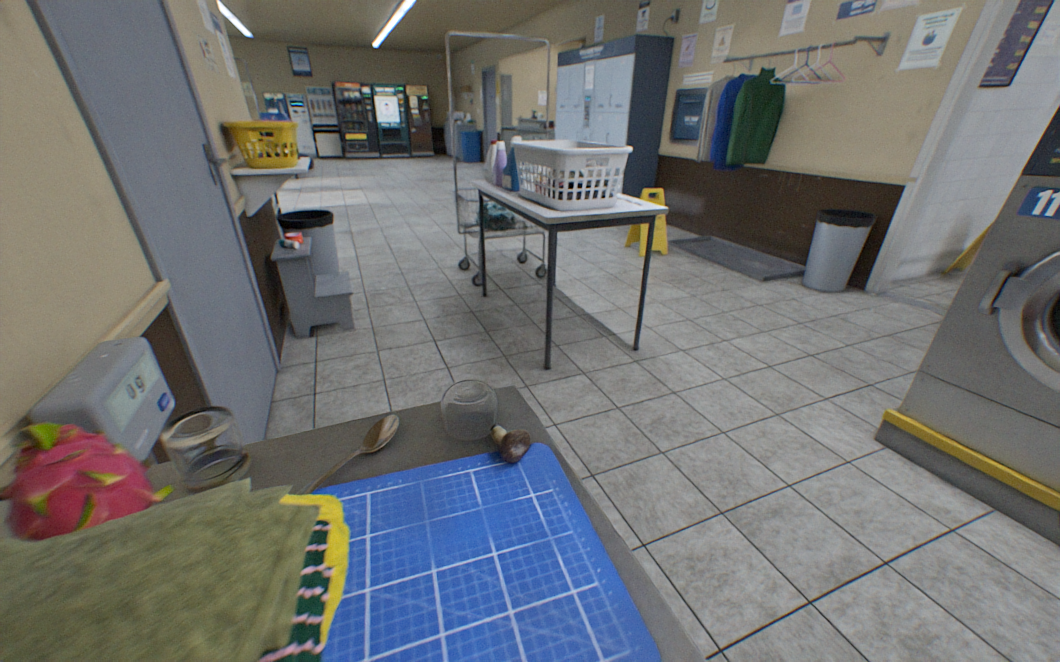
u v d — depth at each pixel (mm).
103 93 1040
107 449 366
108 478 350
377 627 311
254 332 1955
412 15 7718
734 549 1369
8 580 268
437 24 8464
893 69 3044
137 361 739
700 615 1189
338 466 443
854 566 1328
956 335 1555
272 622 257
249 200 2194
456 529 385
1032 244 1365
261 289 2248
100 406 625
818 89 3492
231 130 2023
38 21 862
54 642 232
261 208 2663
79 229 834
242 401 1600
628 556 367
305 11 7664
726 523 1456
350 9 7390
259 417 1787
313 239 2981
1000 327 1422
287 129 2090
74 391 627
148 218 1122
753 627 1165
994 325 1466
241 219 2094
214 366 1381
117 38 1182
